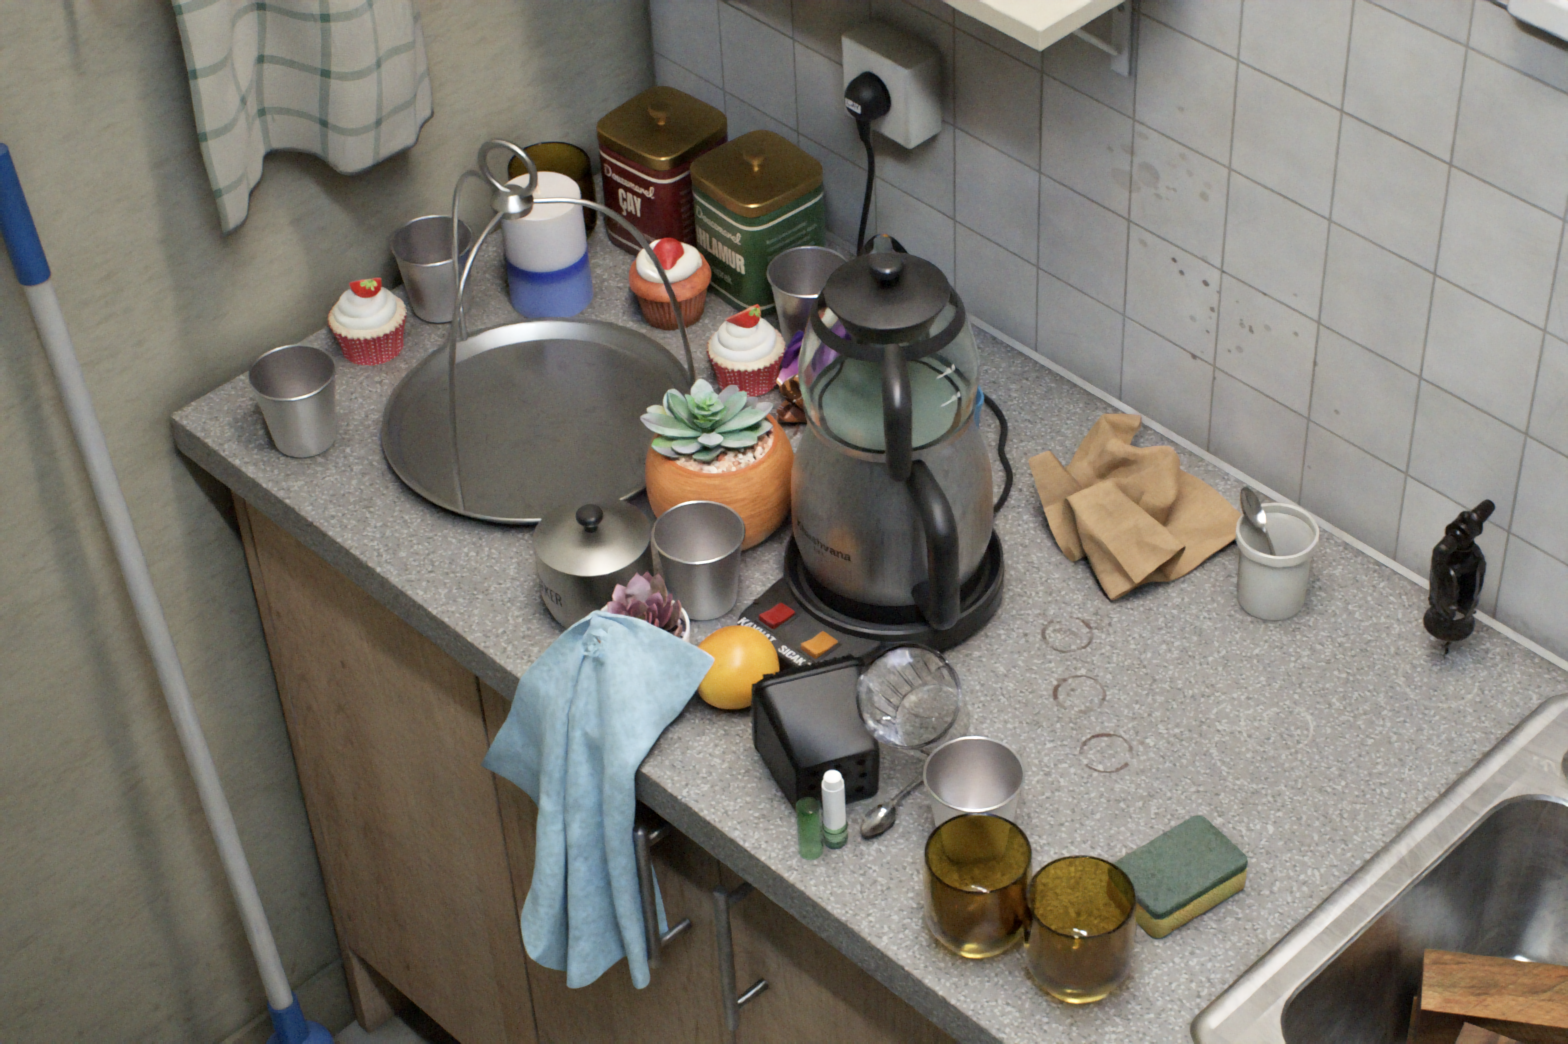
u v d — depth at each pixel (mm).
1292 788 2169
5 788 2581
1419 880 2104
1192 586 2331
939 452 2173
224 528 2628
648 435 2463
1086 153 2352
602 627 2175
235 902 2708
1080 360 2503
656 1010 2514
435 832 2669
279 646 2705
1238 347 2343
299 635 2653
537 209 2517
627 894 2271
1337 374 2275
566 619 2273
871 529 2186
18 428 2390
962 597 2272
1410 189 2112
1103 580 2316
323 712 2713
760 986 2315
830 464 2181
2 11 2180
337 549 2380
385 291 2530
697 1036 2479
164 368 2479
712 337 2501
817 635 2251
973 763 2117
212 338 2503
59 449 2435
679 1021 2490
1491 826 2162
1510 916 2240
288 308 2554
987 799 2136
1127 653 2275
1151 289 2384
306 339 2566
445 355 2528
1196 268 2329
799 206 2534
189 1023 2939
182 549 2601
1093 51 2281
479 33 2565
